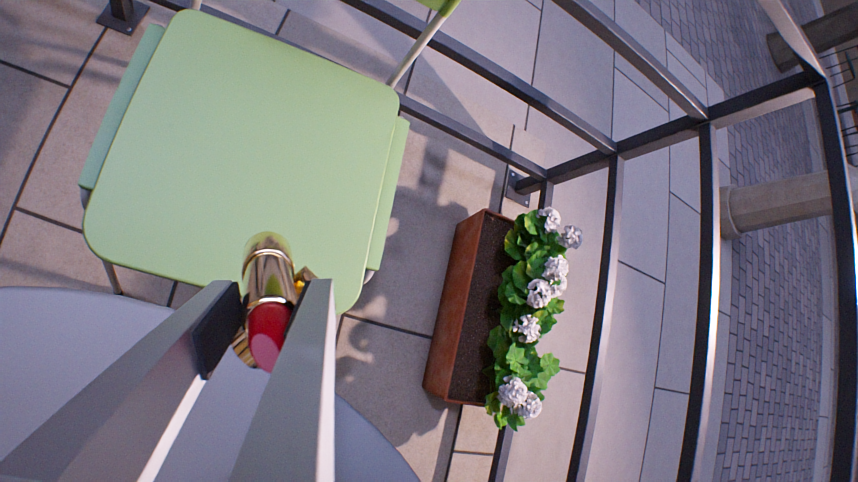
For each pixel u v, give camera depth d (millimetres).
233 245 525
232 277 519
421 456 1096
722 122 797
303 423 60
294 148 583
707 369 671
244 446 54
